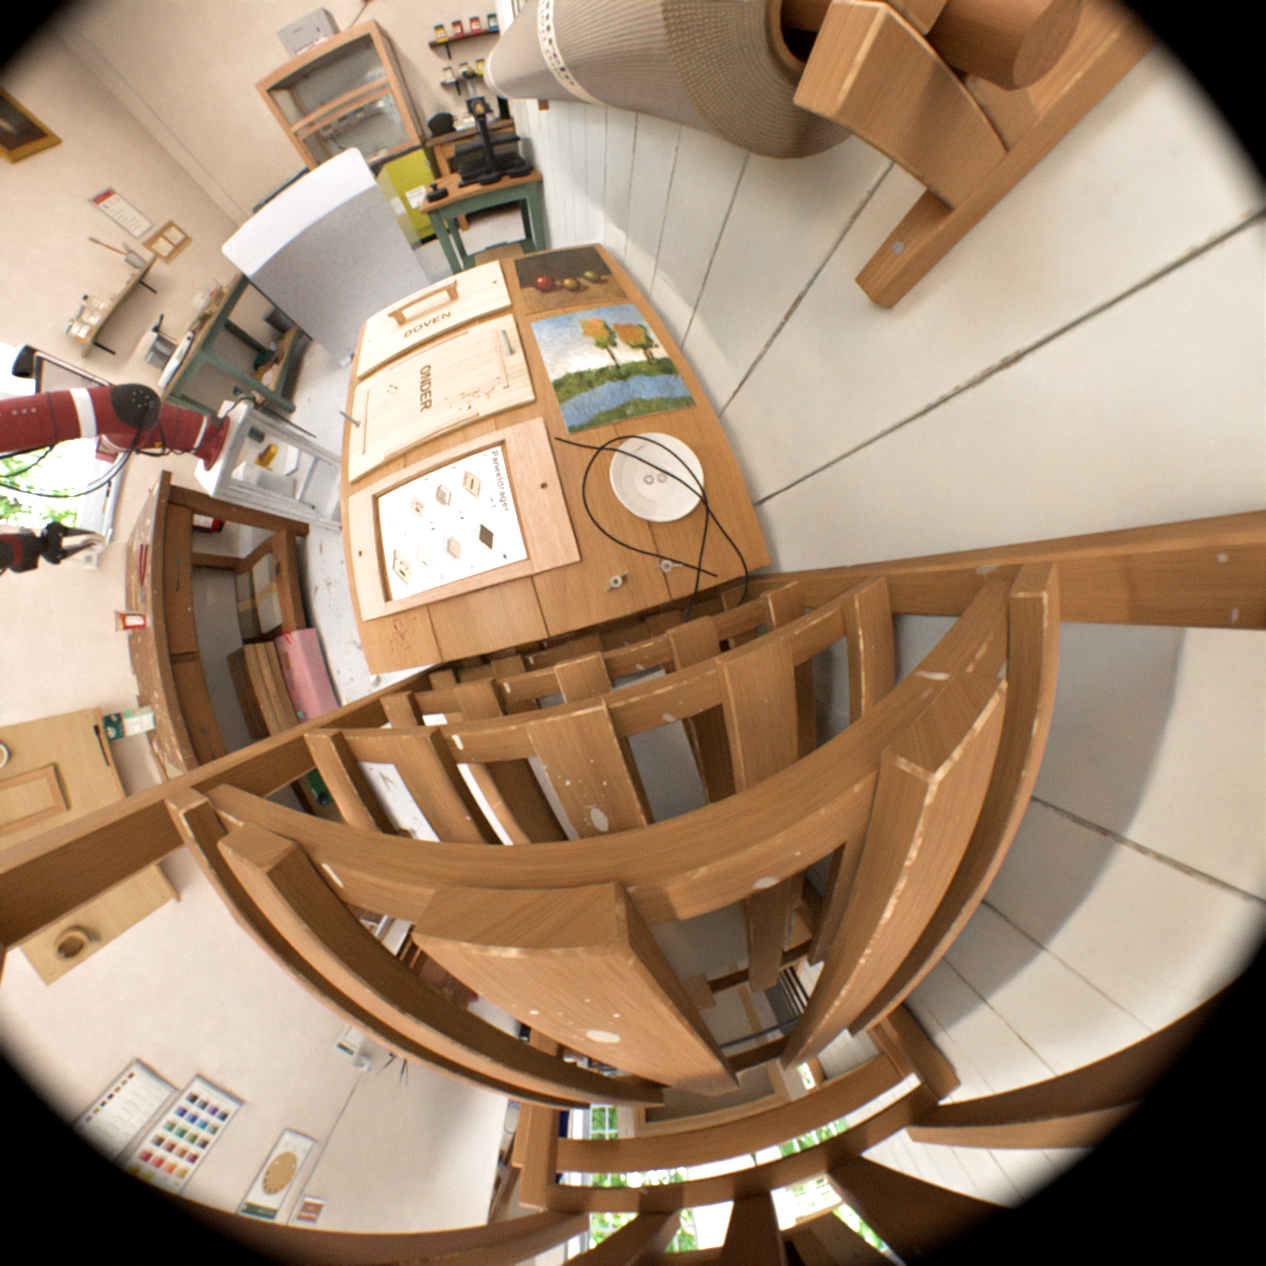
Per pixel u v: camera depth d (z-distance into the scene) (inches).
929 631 5.16
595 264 15.94
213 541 31.19
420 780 5.43
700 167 4.71
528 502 13.93
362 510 13.98
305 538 44.00
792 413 9.76
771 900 4.78
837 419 7.46
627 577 14.10
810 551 11.57
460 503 14.41
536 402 14.88
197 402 21.38
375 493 14.10
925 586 4.44
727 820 1.98
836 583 8.45
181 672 10.92
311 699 34.23
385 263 29.58
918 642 5.64
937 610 4.04
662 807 14.30
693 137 3.53
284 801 28.30
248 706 28.12
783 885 4.86
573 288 15.61
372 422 14.56
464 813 5.35
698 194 6.08
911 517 5.51
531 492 13.97
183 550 14.17
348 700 41.30
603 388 14.76
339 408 46.51
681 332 15.22
